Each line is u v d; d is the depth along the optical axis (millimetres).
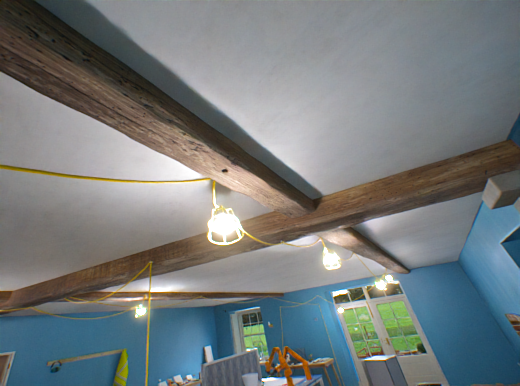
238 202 1585
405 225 2612
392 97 950
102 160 1050
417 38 748
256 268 3615
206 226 1880
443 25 722
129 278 2252
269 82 816
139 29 625
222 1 595
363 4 643
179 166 1160
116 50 663
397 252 4003
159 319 6756
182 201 1472
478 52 821
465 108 1064
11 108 774
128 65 703
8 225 1448
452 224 2845
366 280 6854
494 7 696
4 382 4121
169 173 1199
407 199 1457
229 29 654
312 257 3449
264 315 7647
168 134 830
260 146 1108
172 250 2055
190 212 1622
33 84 618
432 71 865
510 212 1832
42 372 4526
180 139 858
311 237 2539
